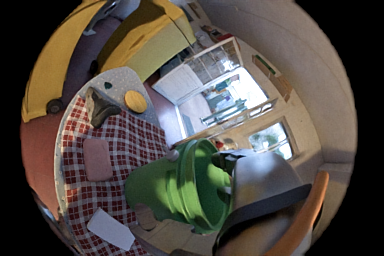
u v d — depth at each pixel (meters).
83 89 0.172
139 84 0.409
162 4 0.401
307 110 1.054
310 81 0.676
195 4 1.720
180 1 1.605
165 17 0.493
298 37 0.357
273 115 1.478
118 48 0.701
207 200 0.219
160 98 2.236
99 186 0.147
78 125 0.147
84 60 0.722
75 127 0.139
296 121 1.202
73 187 0.092
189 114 3.384
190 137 1.809
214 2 1.191
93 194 0.125
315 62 0.357
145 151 0.307
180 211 0.105
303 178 0.918
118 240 0.092
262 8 0.434
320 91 0.528
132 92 0.335
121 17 1.538
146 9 0.439
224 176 0.235
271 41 1.015
